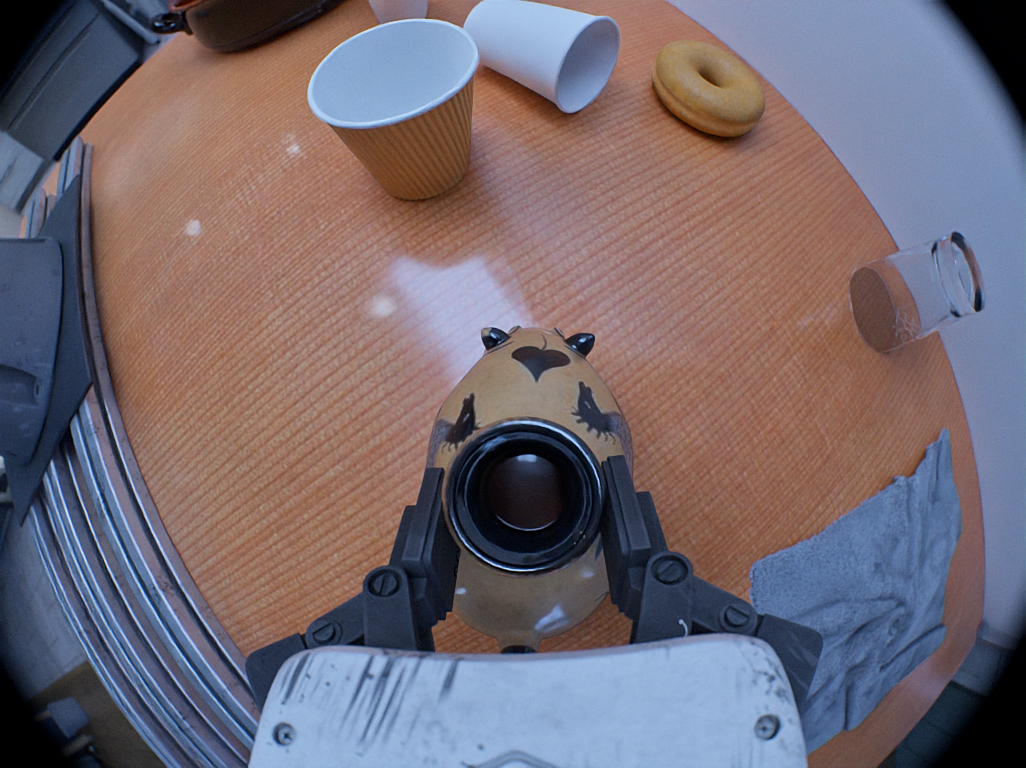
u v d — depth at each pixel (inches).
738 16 8.87
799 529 8.64
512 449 4.92
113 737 29.97
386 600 3.51
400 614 3.36
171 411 9.39
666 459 8.98
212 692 7.00
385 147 7.08
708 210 9.65
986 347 6.72
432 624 4.03
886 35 4.38
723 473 8.90
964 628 7.26
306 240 9.80
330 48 10.76
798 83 9.10
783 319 9.27
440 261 9.61
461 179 9.86
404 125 6.43
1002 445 6.58
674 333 9.30
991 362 6.62
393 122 6.13
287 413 9.30
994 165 3.46
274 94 10.57
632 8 10.74
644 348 9.27
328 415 9.27
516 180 9.82
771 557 8.44
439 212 9.77
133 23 36.42
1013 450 5.90
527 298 9.46
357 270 9.65
